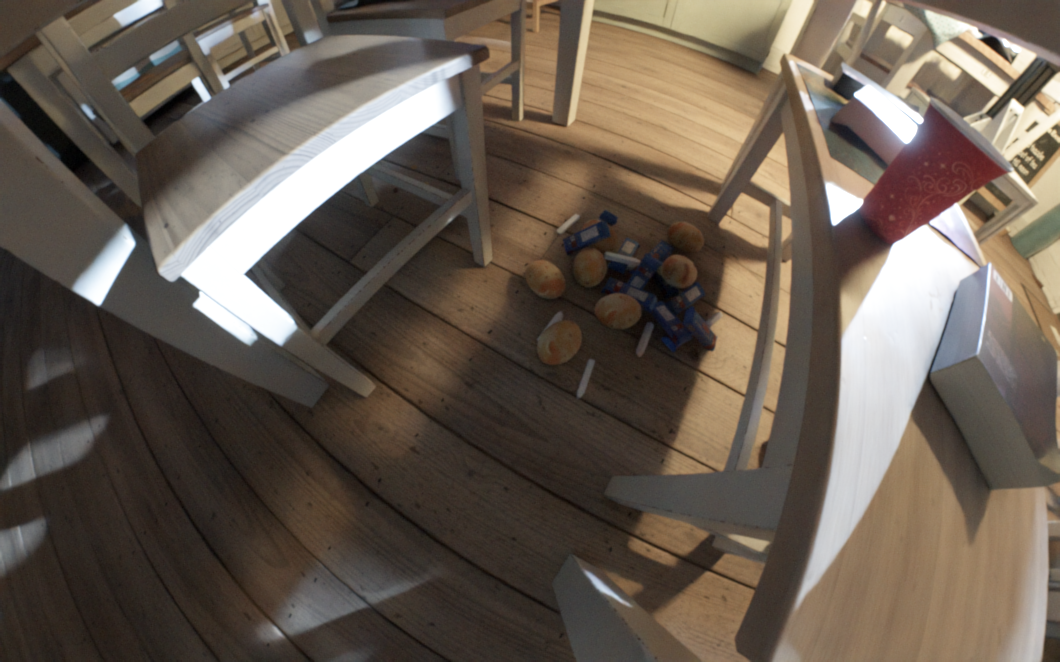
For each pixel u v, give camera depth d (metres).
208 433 0.527
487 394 0.584
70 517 0.374
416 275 0.709
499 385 0.592
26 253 0.106
